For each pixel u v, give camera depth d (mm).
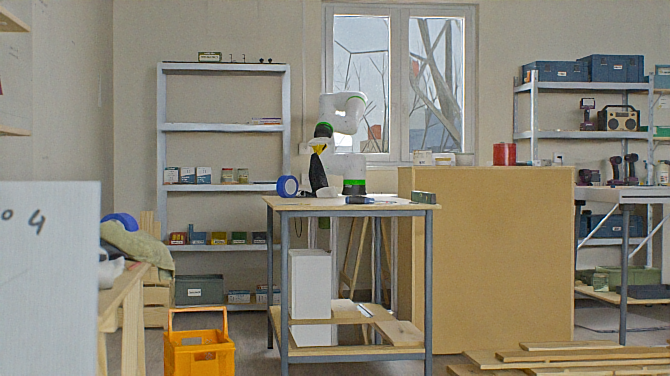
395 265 5175
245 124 5856
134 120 6161
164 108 6174
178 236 5889
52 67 4007
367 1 6383
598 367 3801
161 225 5797
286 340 3538
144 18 6155
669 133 6473
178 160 6206
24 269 1465
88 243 1486
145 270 2236
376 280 4821
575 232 4932
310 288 4332
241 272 6280
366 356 3587
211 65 5818
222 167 6246
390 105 6455
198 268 6240
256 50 6259
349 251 6282
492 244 4559
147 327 5404
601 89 6567
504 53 6492
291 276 4337
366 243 6391
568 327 4621
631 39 6615
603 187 4666
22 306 1453
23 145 3233
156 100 6177
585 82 6110
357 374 4168
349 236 6374
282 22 6278
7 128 2366
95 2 5315
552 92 6518
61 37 4226
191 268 6234
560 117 6558
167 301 5298
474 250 4547
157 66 5772
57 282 1468
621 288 4314
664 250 6192
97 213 1498
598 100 6593
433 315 4527
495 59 6484
